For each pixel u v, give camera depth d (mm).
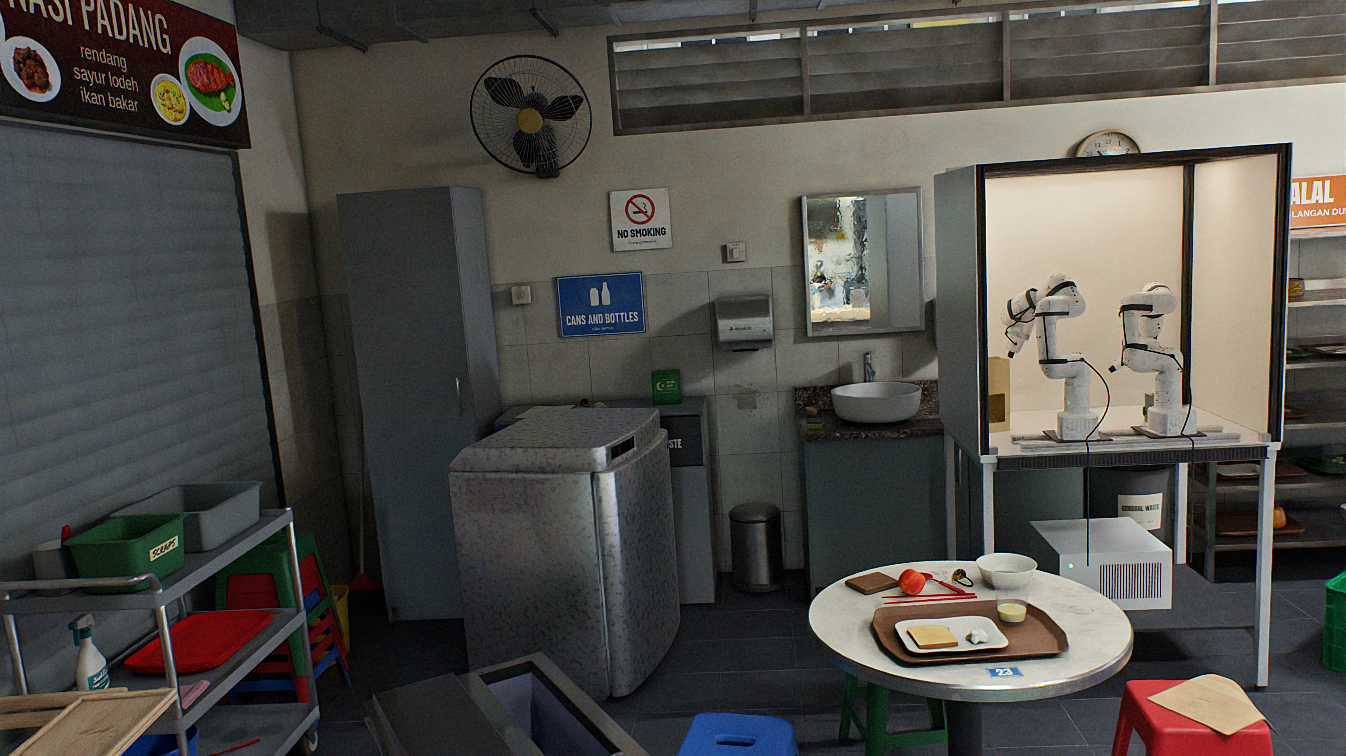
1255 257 3278
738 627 4151
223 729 3244
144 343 3316
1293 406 4415
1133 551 3488
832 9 4350
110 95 3101
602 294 4620
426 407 4252
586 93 4476
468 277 4286
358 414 4685
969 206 3198
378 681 3865
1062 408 3907
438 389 4235
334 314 4724
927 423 4202
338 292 4704
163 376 3406
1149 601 3510
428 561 4372
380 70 4516
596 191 4548
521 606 3565
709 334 4628
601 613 3483
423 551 4365
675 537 4388
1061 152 4392
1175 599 3587
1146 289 3345
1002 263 3829
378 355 4226
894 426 4186
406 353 4217
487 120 4524
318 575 3699
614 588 3460
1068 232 3791
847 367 4614
